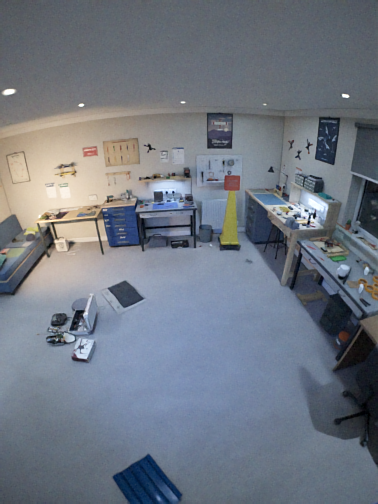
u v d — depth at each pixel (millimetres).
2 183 3699
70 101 1719
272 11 404
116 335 2418
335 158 2506
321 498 888
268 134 3741
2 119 1797
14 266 2995
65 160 3672
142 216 3719
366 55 544
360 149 2033
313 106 2361
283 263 3566
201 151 3828
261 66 954
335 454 1148
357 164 2121
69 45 567
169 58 862
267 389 1779
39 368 1954
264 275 3316
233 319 2594
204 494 1049
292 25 465
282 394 1714
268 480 1089
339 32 439
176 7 414
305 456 1196
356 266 2115
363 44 468
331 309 2205
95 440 1393
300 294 2858
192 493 1060
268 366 1996
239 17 460
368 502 761
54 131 3404
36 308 2752
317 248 2488
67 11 359
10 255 3199
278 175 4125
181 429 1513
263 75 1142
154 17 463
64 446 1309
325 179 2782
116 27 500
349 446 1170
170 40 645
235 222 3801
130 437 1443
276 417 1532
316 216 2977
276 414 1556
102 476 1141
